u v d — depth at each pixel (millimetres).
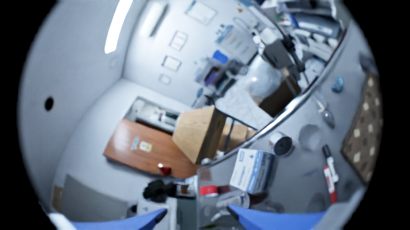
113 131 1649
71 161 726
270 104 1106
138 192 1242
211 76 2354
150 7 1387
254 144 421
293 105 301
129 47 2036
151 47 2151
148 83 2880
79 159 874
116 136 1545
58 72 378
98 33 788
